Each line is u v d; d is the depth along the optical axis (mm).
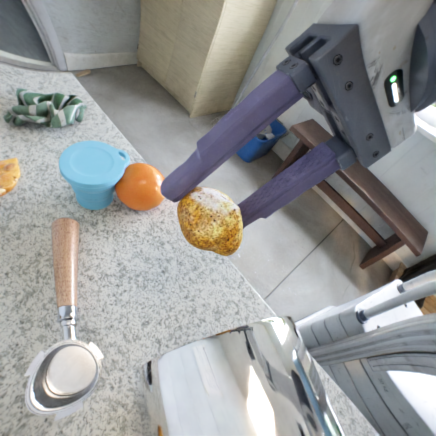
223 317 365
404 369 558
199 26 1596
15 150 393
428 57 105
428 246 1676
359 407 807
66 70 1924
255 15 1625
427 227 1631
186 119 2076
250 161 2036
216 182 1793
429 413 684
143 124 1860
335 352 741
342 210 1857
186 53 1790
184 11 1622
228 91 2161
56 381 245
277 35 1642
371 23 98
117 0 1842
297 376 186
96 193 349
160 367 193
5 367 252
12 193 352
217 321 359
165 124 1947
